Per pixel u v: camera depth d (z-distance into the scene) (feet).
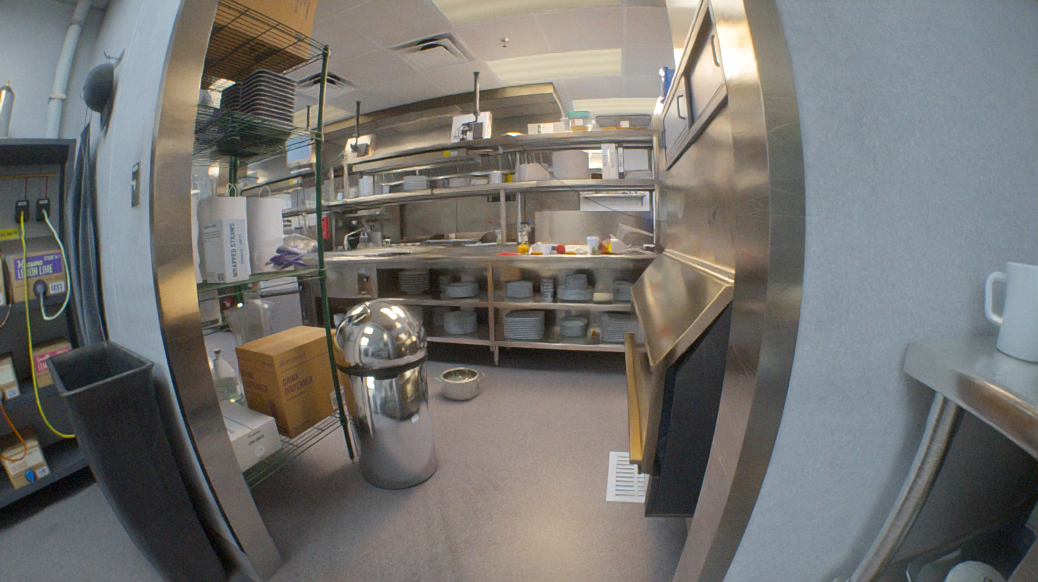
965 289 0.741
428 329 10.026
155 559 1.548
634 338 4.677
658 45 7.833
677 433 2.454
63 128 2.519
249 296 11.111
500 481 4.635
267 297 8.672
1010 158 0.533
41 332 2.514
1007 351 0.470
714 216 2.884
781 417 1.032
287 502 3.747
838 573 1.024
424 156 10.384
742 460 1.088
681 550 3.096
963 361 0.554
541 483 4.572
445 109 12.214
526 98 11.454
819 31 0.785
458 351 10.453
